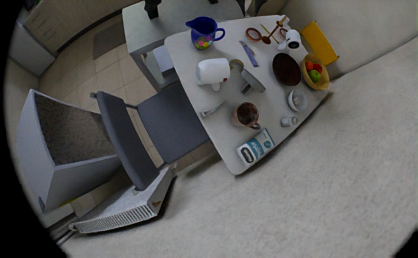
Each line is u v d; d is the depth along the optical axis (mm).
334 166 225
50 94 594
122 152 293
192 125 688
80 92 822
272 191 283
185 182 653
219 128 465
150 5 449
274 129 528
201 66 373
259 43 635
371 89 366
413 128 84
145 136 987
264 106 542
